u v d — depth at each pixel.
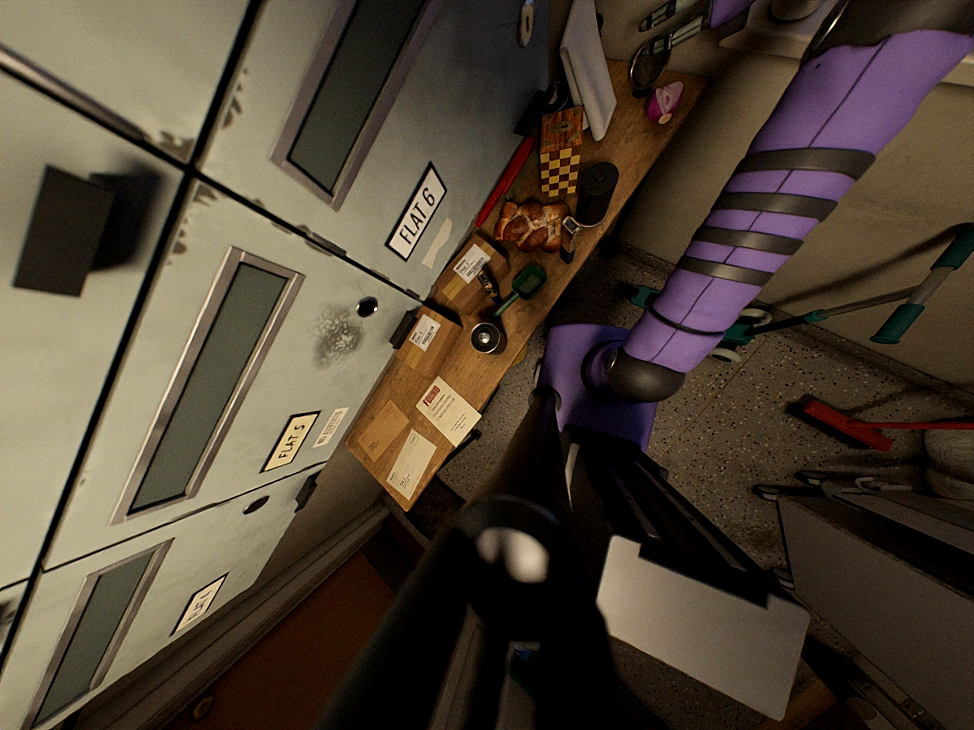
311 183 0.161
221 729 0.805
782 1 0.382
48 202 0.088
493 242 0.703
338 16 0.128
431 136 0.209
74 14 0.083
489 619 0.086
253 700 0.882
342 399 0.326
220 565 0.327
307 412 0.287
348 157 0.174
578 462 0.422
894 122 0.182
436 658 0.056
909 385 0.944
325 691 0.990
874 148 0.191
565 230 0.507
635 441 0.544
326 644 1.102
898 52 0.166
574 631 0.065
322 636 1.117
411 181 0.219
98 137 0.098
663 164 0.777
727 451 1.118
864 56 0.174
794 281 0.867
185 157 0.117
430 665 0.054
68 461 0.147
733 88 0.543
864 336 0.897
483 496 0.095
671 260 1.140
